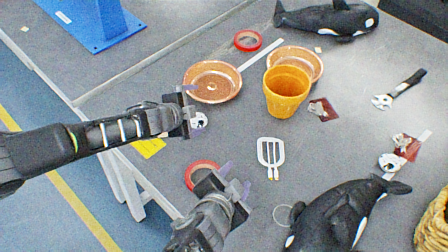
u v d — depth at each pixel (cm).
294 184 106.7
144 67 144.3
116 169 148.1
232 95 121.4
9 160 55.4
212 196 68.2
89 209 192.2
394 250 95.7
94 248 180.1
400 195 105.2
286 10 156.2
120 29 142.0
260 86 129.6
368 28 145.5
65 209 191.9
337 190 97.6
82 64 134.4
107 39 140.4
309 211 93.3
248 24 150.1
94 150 67.0
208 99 125.4
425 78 133.6
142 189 199.6
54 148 60.1
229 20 151.4
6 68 252.4
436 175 109.4
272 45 142.6
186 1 158.7
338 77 133.0
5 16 150.2
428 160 112.5
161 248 180.7
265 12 155.1
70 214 190.3
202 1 158.9
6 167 54.4
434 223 86.9
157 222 188.6
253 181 107.0
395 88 127.9
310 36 146.4
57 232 184.5
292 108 115.6
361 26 143.6
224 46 141.8
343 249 89.6
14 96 237.5
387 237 97.8
